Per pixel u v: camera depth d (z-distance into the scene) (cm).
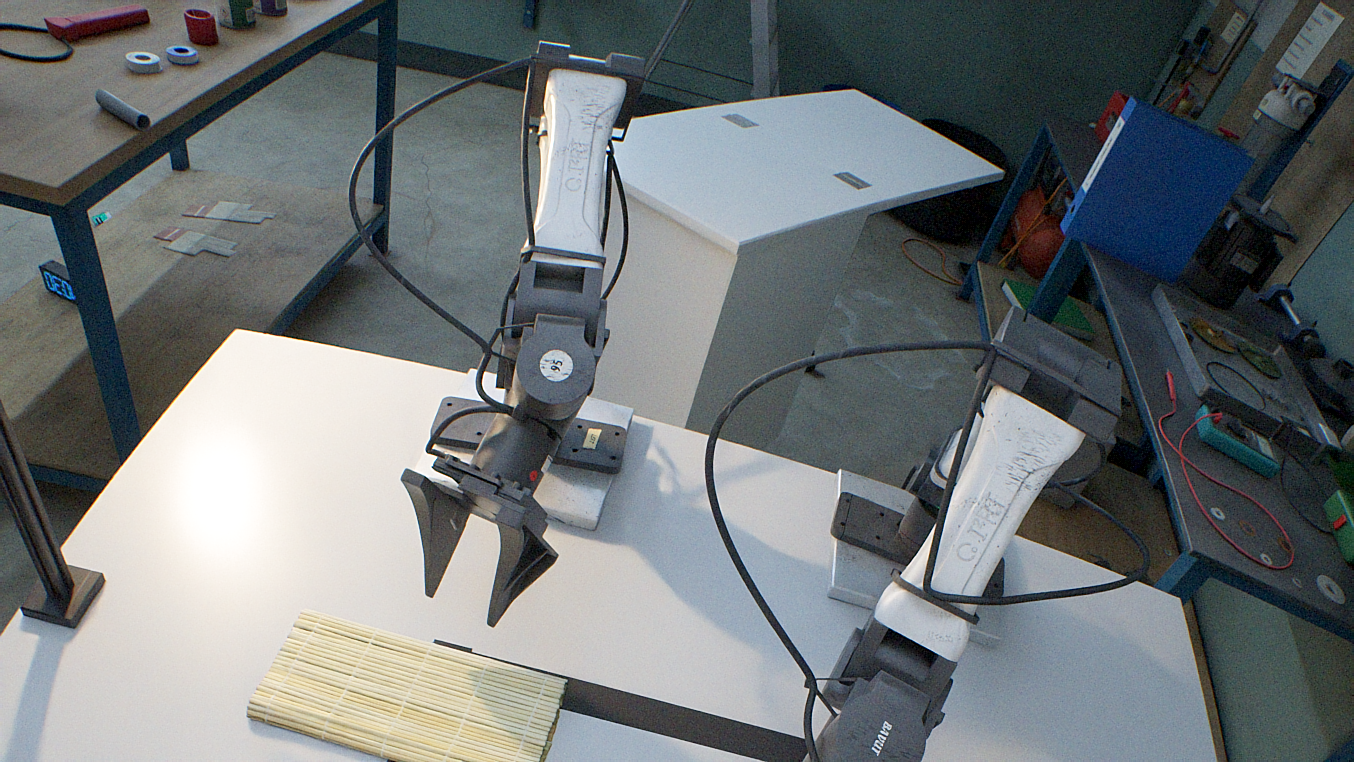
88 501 176.1
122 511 77.6
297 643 73.8
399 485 87.1
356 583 79.8
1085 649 99.1
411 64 331.8
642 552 89.8
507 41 321.2
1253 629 196.1
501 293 247.3
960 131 328.0
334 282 234.8
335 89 308.4
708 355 168.2
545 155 71.2
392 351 223.0
